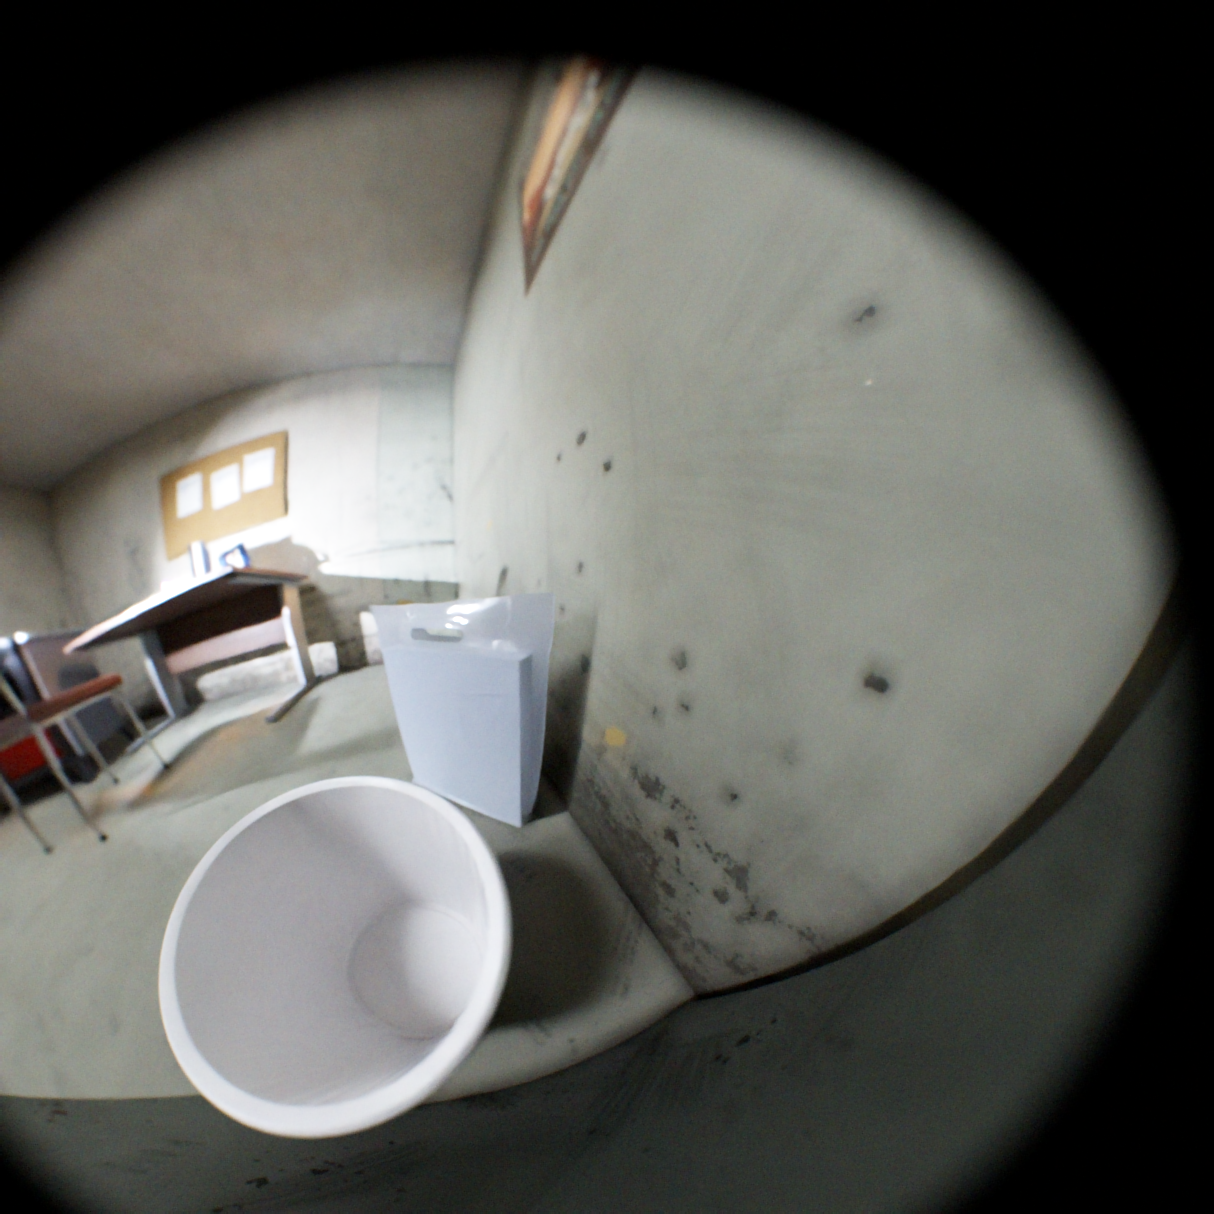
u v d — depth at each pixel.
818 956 0.064
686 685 0.209
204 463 0.500
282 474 0.812
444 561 1.509
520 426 0.341
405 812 0.236
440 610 0.366
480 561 0.879
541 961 0.250
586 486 0.254
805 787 0.108
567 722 0.463
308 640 1.431
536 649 0.322
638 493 0.188
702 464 0.115
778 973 0.088
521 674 0.335
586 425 0.200
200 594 0.614
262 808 0.178
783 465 0.064
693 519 0.148
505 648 0.334
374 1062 0.070
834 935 0.060
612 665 0.313
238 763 0.619
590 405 0.175
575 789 0.472
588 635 0.349
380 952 0.243
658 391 0.101
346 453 0.919
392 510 1.233
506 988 0.216
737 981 0.122
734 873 0.160
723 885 0.170
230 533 0.847
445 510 1.338
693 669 0.198
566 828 0.474
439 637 0.433
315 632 1.427
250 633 1.094
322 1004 0.125
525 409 0.300
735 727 0.165
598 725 0.368
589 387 0.158
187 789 0.458
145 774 0.461
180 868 0.244
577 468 0.254
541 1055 0.133
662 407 0.109
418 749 0.538
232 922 0.106
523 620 0.316
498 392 0.367
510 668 0.338
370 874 0.278
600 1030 0.154
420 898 0.324
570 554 0.339
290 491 0.912
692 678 0.201
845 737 0.081
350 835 0.248
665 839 0.253
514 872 0.390
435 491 1.251
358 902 0.273
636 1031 0.144
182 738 0.748
